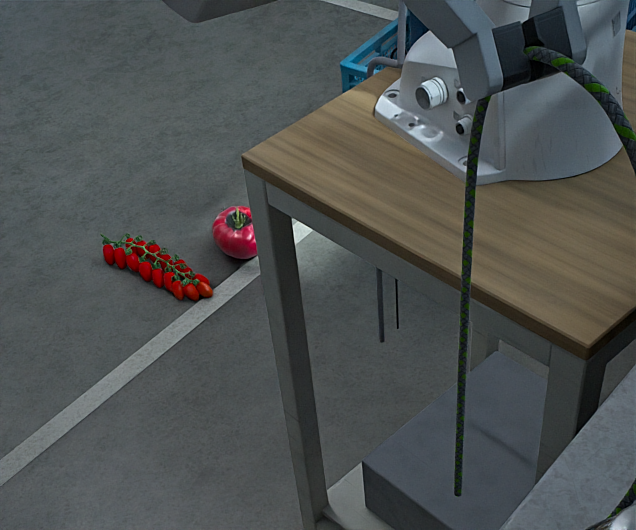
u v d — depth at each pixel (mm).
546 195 790
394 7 2551
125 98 2377
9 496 1535
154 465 1546
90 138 2264
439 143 843
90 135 2274
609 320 683
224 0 270
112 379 1693
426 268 759
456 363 1632
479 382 1264
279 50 2462
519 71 291
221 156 2155
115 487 1524
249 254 1843
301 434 1143
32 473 1563
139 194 2085
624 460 428
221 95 2339
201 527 1451
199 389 1655
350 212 804
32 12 2755
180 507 1482
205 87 2374
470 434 1205
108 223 2023
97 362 1729
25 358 1757
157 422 1611
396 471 1176
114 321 1803
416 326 1706
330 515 1262
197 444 1567
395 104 896
